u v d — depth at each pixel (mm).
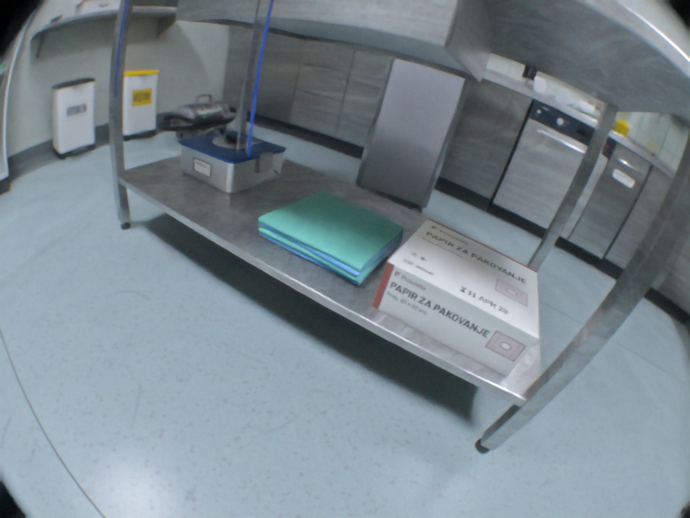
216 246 1087
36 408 428
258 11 417
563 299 1398
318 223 818
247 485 505
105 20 1253
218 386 664
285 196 1026
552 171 1745
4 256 697
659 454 667
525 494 579
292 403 683
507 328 549
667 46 180
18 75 824
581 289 1554
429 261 654
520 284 675
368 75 2015
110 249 920
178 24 1821
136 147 1722
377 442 649
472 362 608
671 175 1301
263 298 938
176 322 774
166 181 934
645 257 344
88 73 1408
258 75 448
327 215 867
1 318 531
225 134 1099
